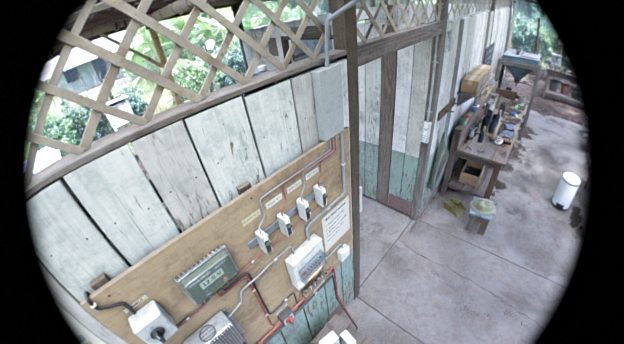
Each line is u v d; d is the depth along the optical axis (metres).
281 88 0.901
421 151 2.524
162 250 0.718
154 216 0.712
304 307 1.629
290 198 1.077
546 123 4.532
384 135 2.763
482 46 2.970
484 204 2.626
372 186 3.304
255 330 1.222
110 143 0.569
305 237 1.267
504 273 2.295
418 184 2.753
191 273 0.799
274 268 1.161
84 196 0.557
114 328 0.663
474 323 1.981
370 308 2.267
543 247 2.417
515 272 2.275
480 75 2.593
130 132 0.601
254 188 0.910
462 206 3.099
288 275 1.270
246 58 3.891
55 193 0.503
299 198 1.099
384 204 3.367
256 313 1.178
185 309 0.851
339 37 1.083
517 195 3.116
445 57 2.036
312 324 1.829
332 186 1.294
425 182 2.805
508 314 1.965
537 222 2.702
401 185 2.945
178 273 0.785
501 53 4.360
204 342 0.872
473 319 2.011
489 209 2.593
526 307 1.964
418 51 2.058
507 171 3.540
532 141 4.084
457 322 2.021
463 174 3.141
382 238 2.910
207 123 0.743
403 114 2.470
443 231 2.864
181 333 0.870
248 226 0.949
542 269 2.217
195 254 0.812
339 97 1.089
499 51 4.116
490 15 2.905
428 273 2.462
